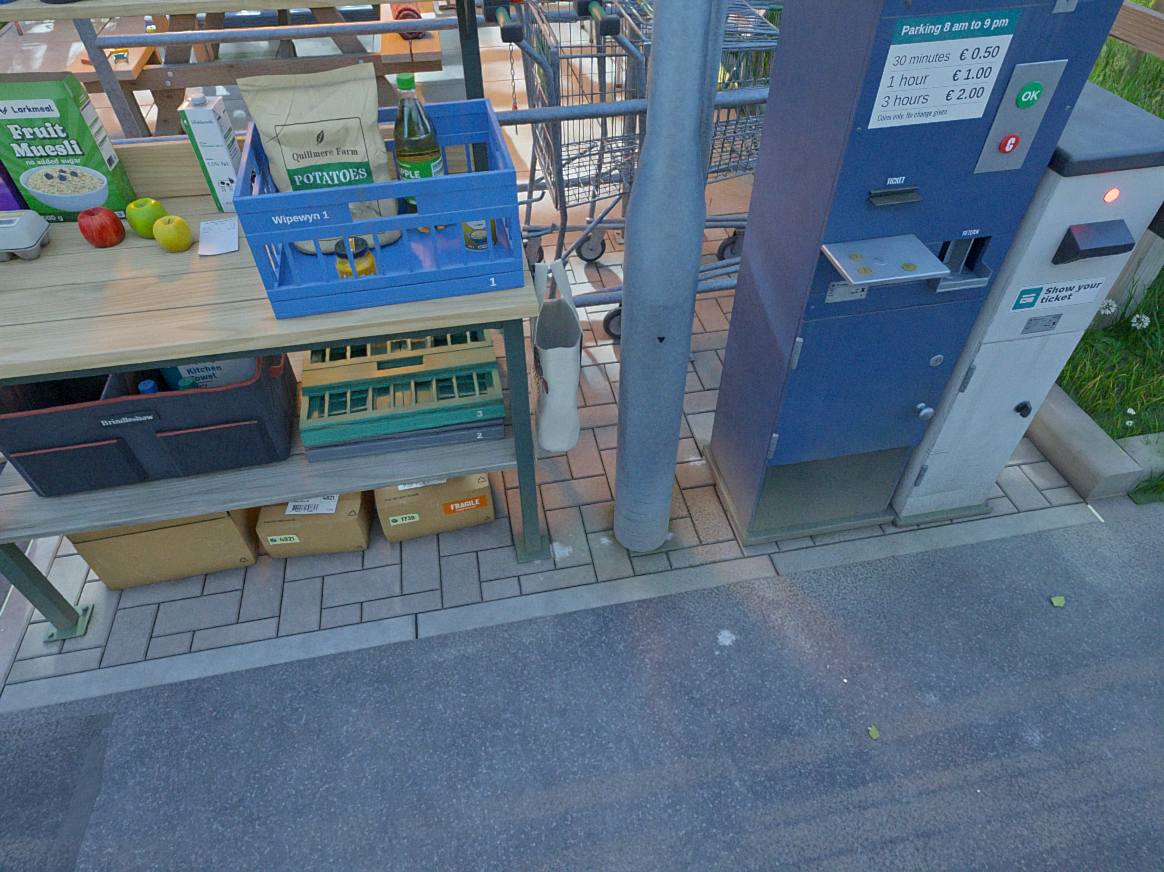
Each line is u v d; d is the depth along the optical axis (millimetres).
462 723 1649
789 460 1779
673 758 1592
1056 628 1810
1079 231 1420
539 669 1739
